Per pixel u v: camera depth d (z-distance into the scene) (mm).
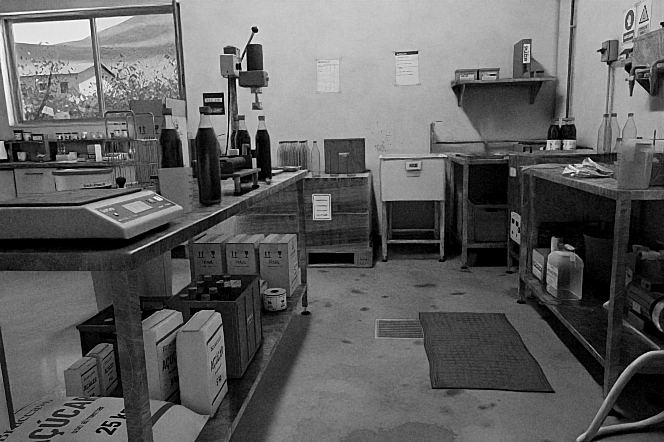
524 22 4328
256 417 1910
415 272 3820
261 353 2014
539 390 2038
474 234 3905
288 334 2698
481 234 3891
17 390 2172
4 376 926
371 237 4473
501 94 4451
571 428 1782
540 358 2332
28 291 3617
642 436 1725
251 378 1808
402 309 3029
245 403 1662
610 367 1829
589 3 3648
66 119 5065
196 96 4753
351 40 4510
